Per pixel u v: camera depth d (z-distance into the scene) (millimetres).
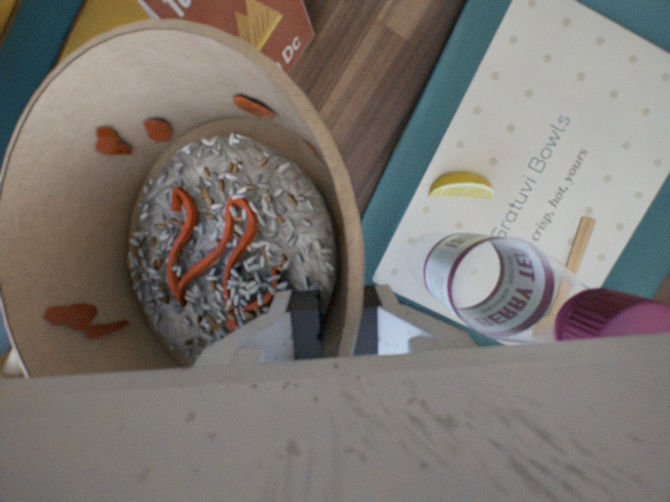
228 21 198
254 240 125
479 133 282
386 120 285
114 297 145
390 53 277
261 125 127
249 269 120
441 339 61
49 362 114
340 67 279
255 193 123
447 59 258
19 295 114
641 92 275
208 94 113
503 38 271
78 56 94
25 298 116
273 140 125
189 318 137
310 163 121
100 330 132
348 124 286
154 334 152
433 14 272
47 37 555
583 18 268
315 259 116
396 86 281
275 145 125
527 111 279
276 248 117
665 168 284
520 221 292
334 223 119
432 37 275
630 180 286
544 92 276
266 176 122
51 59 579
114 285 146
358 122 285
